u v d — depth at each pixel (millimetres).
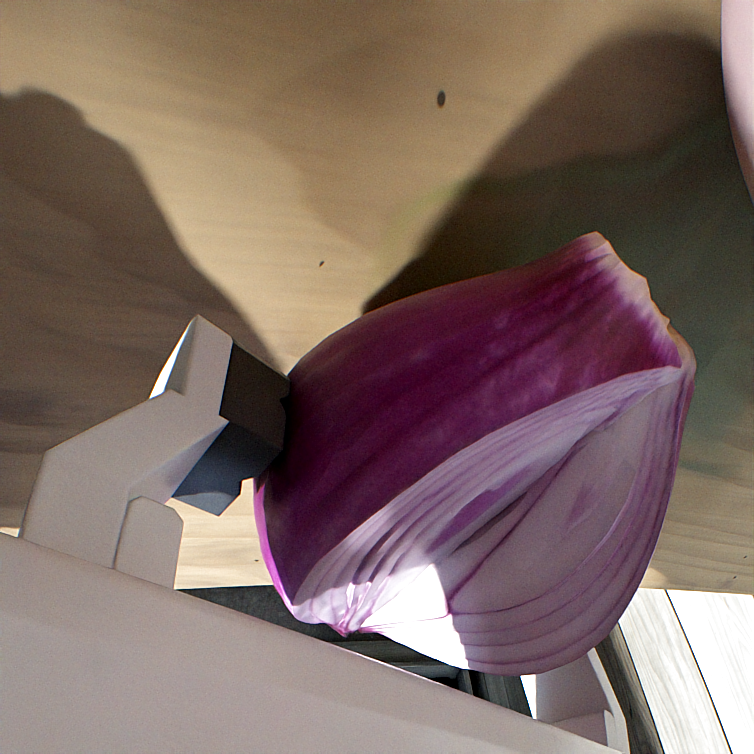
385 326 61
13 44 56
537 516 83
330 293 82
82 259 72
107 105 60
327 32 58
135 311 80
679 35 62
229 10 56
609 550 81
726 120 68
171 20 56
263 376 62
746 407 112
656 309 55
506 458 65
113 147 63
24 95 59
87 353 84
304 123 63
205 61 58
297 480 65
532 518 84
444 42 59
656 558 163
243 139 64
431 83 62
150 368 89
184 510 123
